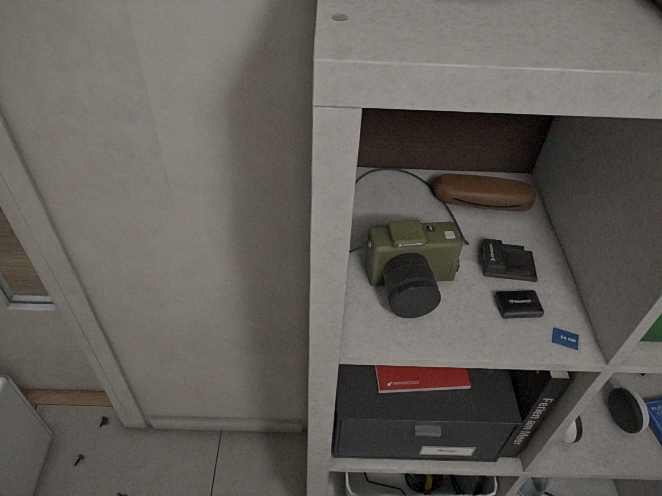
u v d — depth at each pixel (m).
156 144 0.907
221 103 0.848
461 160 0.913
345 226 0.495
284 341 1.335
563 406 0.782
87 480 1.561
